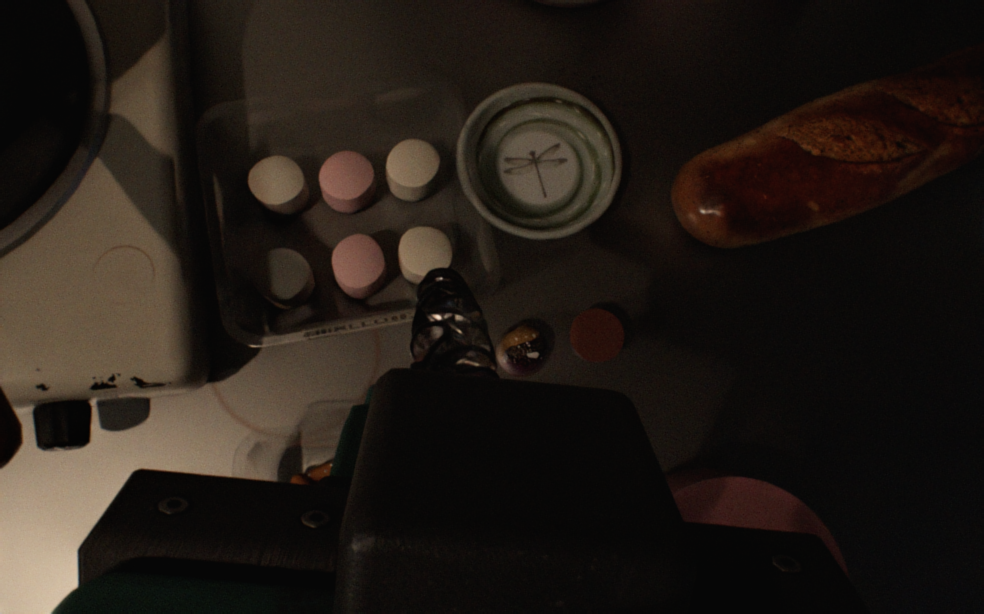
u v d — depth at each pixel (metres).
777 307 0.526
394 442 0.089
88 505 0.471
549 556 0.076
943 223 0.547
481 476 0.084
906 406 0.518
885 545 0.498
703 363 0.515
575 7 0.557
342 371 0.498
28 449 0.476
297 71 0.539
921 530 0.501
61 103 0.436
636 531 0.079
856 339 0.525
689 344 0.517
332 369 0.498
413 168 0.494
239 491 0.117
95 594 0.093
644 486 0.086
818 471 0.505
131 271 0.434
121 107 0.454
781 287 0.530
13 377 0.419
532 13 0.561
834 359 0.521
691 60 0.561
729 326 0.521
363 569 0.076
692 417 0.507
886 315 0.530
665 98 0.553
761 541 0.121
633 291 0.522
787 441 0.508
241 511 0.112
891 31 0.577
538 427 0.096
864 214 0.545
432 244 0.484
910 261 0.540
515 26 0.558
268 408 0.490
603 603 0.078
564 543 0.077
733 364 0.516
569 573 0.077
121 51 0.461
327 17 0.549
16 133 0.431
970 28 0.582
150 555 0.102
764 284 0.529
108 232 0.438
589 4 0.555
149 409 0.486
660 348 0.515
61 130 0.433
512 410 0.099
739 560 0.116
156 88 0.459
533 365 0.490
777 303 0.527
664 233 0.532
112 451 0.479
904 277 0.537
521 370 0.493
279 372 0.496
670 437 0.503
